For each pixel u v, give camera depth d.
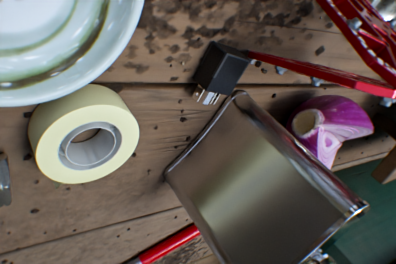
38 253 0.244
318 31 0.244
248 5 0.192
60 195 0.216
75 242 0.260
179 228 0.341
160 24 0.169
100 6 0.135
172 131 0.232
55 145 0.160
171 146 0.243
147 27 0.166
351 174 0.494
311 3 0.218
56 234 0.241
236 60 0.193
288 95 0.281
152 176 0.255
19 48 0.131
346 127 0.253
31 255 0.242
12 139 0.169
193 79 0.209
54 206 0.220
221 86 0.201
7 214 0.202
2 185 0.154
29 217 0.214
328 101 0.260
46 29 0.132
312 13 0.227
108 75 0.174
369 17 0.181
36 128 0.158
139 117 0.206
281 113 0.295
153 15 0.165
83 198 0.230
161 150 0.240
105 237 0.278
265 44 0.223
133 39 0.168
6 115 0.159
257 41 0.215
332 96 0.270
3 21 0.123
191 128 0.241
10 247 0.224
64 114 0.152
